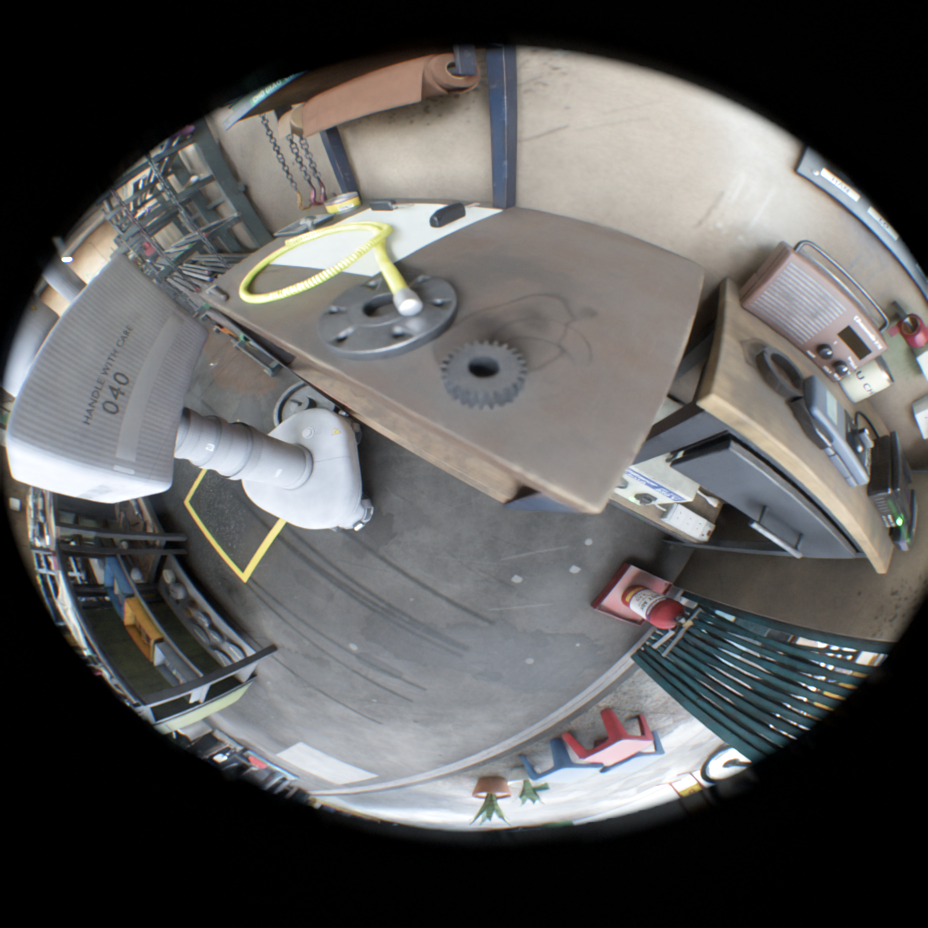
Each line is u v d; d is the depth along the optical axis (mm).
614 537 907
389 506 978
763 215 117
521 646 768
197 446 382
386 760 407
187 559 865
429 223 269
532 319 204
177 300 1286
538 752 468
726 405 175
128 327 146
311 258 272
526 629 795
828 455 151
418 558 908
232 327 887
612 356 190
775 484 214
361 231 293
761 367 171
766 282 162
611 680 664
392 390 185
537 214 294
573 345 194
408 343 184
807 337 172
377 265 245
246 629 749
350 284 236
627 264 239
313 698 613
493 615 822
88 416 101
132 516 757
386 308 216
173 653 280
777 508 242
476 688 690
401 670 725
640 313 208
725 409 179
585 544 905
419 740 527
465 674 721
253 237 597
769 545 422
